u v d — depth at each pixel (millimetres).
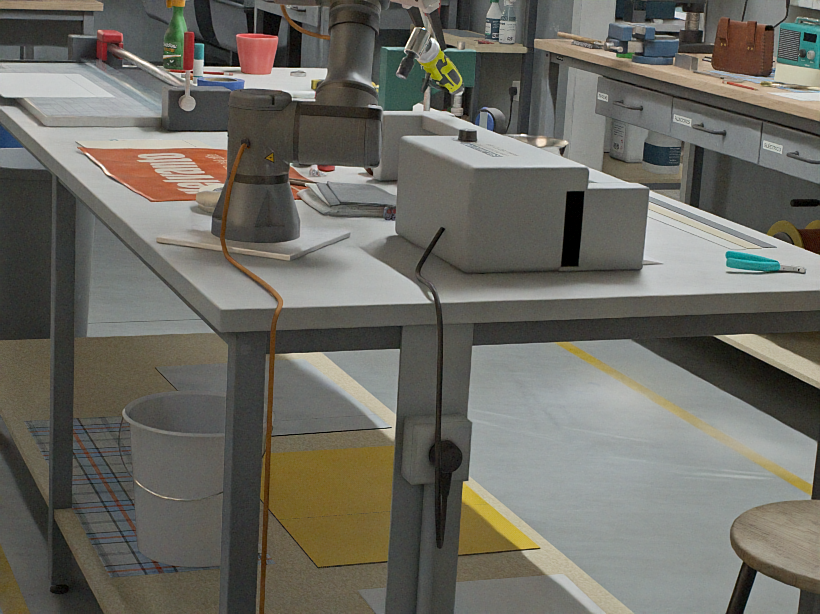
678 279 2521
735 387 5374
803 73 5068
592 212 2511
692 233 2857
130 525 3475
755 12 6214
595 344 5780
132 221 2699
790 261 2690
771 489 4472
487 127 3708
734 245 2780
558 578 3331
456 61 3505
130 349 4719
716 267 2616
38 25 7049
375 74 9755
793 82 5076
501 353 5603
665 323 2473
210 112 3625
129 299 6008
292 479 3783
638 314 2413
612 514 4229
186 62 3562
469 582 3288
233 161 2562
